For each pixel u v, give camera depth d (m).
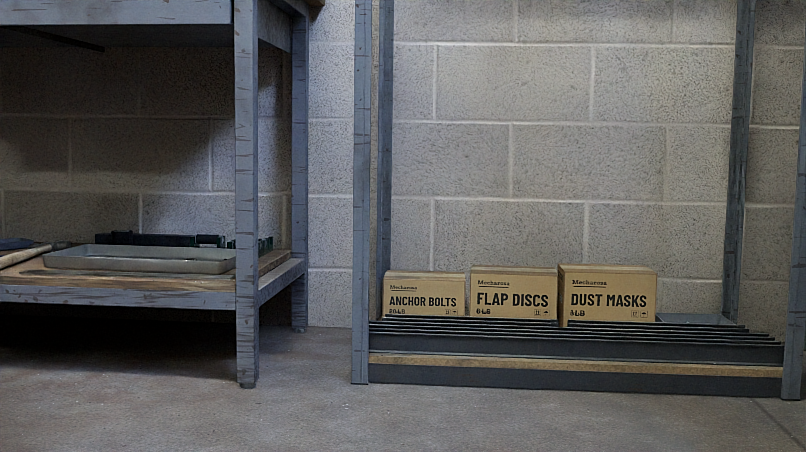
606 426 1.446
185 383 1.660
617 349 1.674
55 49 2.172
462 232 2.133
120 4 1.563
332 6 2.098
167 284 1.616
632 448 1.341
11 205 2.230
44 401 1.527
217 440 1.348
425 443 1.352
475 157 2.109
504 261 2.132
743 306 2.092
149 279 1.634
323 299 2.184
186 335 2.066
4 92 2.196
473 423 1.453
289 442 1.346
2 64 2.188
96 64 2.167
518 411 1.521
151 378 1.690
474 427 1.432
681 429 1.434
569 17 2.051
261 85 2.135
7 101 2.199
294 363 1.825
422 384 1.675
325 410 1.510
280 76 2.129
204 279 1.644
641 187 2.081
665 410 1.537
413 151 2.121
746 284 2.085
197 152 2.170
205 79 2.146
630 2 2.035
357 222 1.638
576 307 1.898
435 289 1.924
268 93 2.136
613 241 2.102
